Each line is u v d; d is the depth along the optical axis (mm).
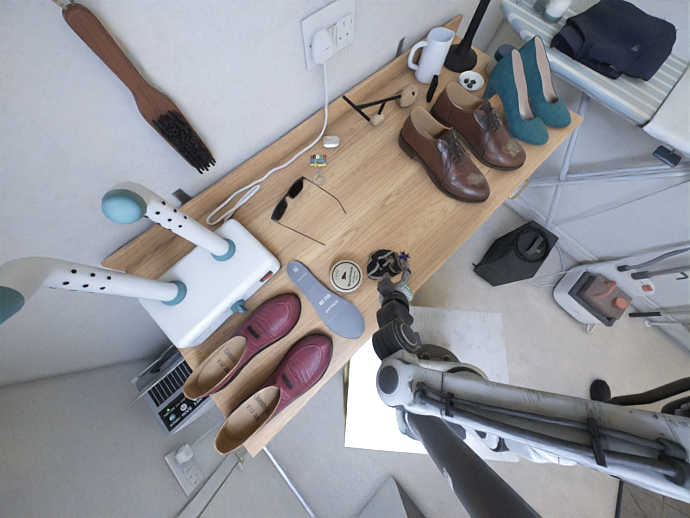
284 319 457
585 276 1264
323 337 461
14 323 456
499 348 651
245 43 385
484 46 1049
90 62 284
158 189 463
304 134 600
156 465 689
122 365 838
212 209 564
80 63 279
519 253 1123
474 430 374
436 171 570
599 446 128
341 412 1192
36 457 507
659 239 1084
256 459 1043
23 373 562
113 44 263
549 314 1350
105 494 553
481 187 546
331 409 1195
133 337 779
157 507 617
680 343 1314
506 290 1387
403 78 699
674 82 677
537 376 1254
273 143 562
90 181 373
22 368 549
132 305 659
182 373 756
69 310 524
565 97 1000
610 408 137
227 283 435
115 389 754
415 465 1132
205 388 431
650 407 1220
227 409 443
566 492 1110
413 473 1123
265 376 461
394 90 684
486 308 1355
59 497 492
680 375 1267
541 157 623
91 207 402
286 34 420
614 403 147
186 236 340
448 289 1383
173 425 714
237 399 448
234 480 871
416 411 219
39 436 534
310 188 585
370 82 633
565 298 1287
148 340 861
